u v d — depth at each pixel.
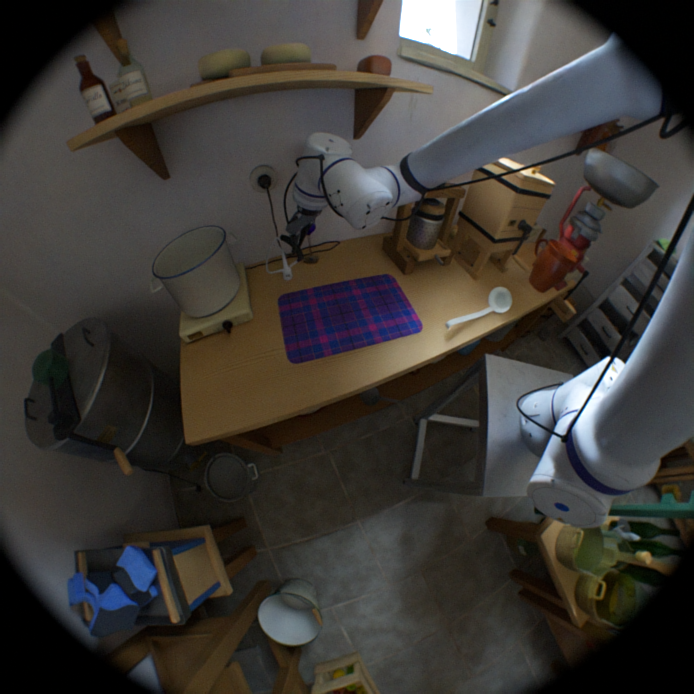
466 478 1.052
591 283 1.357
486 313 0.685
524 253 0.948
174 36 0.160
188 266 0.604
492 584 0.654
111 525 0.447
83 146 0.163
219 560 0.511
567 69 0.082
